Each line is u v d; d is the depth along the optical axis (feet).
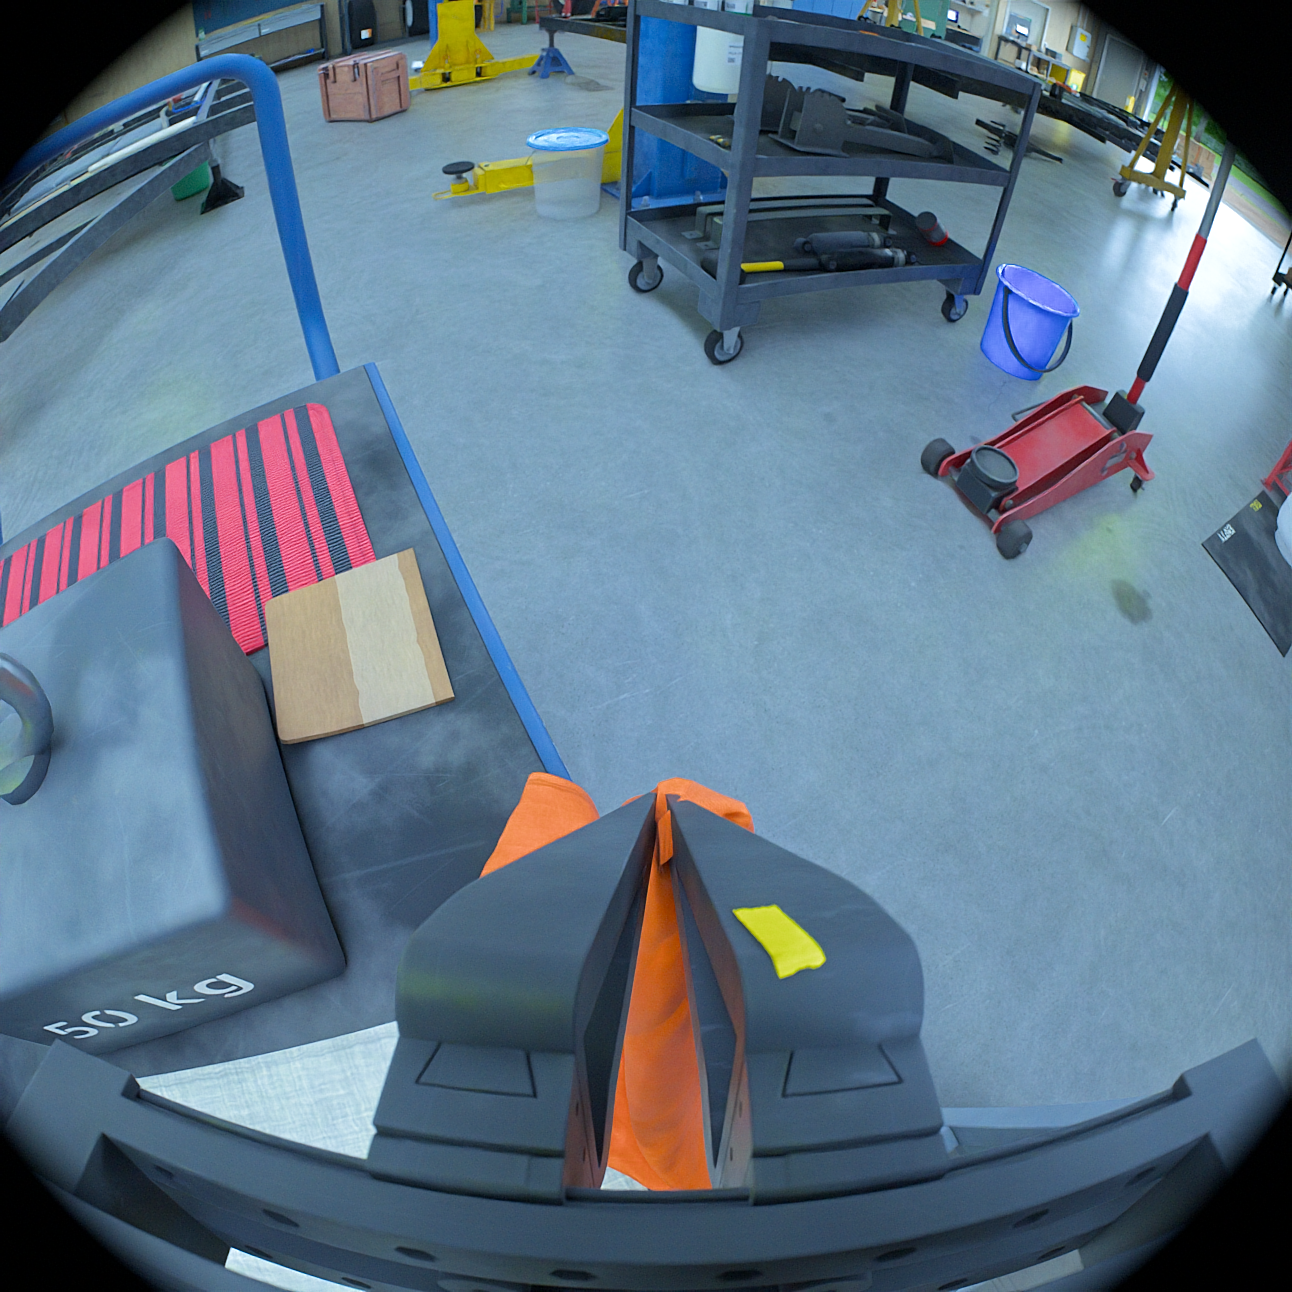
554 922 0.256
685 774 3.518
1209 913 3.039
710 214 5.670
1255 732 3.725
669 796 0.449
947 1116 2.130
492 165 6.908
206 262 6.779
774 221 5.677
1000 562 4.378
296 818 1.257
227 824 0.851
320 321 2.077
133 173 5.978
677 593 4.102
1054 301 5.385
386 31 19.024
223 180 7.868
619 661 3.848
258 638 1.503
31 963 0.632
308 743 1.386
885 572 4.263
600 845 0.351
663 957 0.527
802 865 0.310
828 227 5.716
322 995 1.117
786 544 4.339
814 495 4.586
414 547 1.670
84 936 0.670
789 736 3.647
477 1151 0.178
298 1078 1.021
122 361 5.603
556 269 6.164
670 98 6.070
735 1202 0.171
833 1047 0.211
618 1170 0.959
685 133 4.005
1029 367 5.450
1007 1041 2.769
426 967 0.222
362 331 5.566
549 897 0.280
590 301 5.819
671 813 0.424
